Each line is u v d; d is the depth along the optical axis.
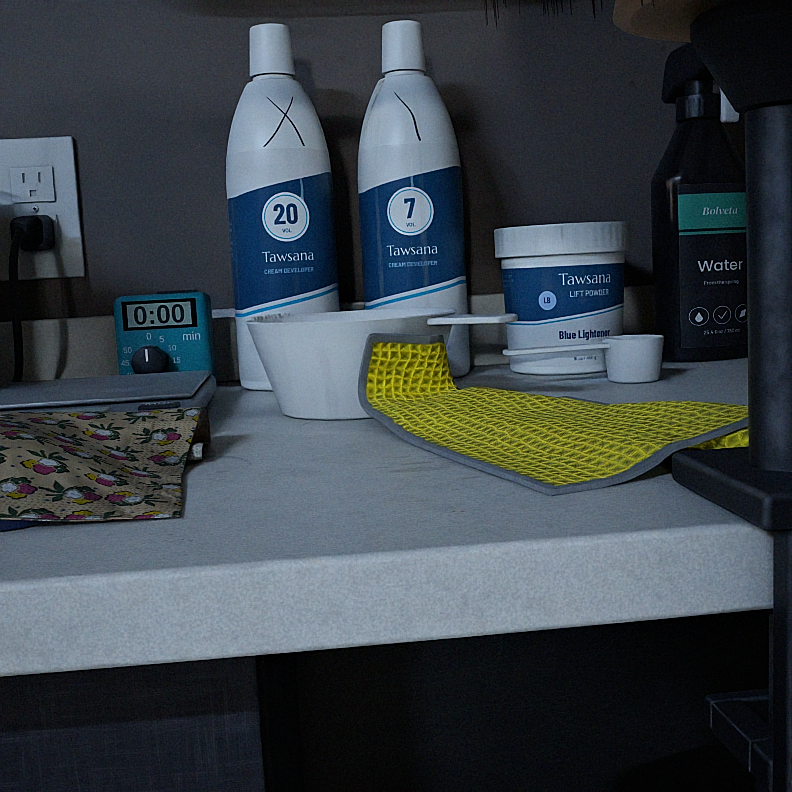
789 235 0.320
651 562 0.315
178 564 0.305
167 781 0.375
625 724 0.903
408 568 0.307
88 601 0.298
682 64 0.790
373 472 0.429
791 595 0.305
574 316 0.742
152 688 0.370
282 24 0.739
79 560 0.315
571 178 0.860
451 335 0.759
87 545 0.333
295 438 0.528
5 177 0.807
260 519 0.356
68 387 0.657
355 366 0.568
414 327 0.572
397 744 0.883
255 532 0.339
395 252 0.745
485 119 0.847
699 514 0.331
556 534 0.316
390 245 0.746
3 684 0.364
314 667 0.866
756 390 0.335
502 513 0.347
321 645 0.307
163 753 0.373
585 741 0.901
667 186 0.779
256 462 0.466
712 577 0.318
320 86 0.829
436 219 0.743
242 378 0.763
